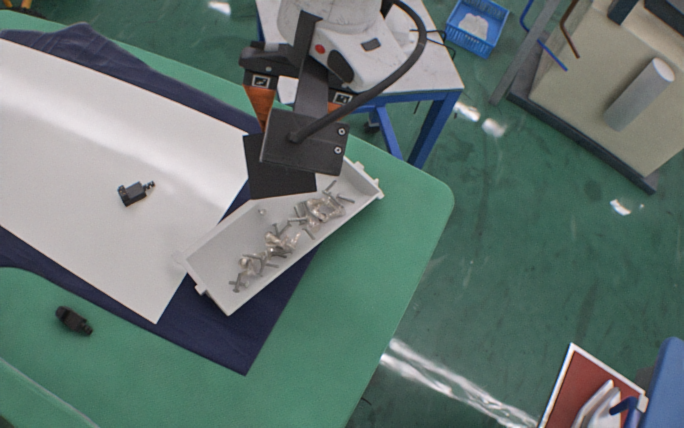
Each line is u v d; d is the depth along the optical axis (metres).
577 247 1.813
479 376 1.690
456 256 1.797
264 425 0.779
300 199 0.852
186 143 0.897
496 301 1.756
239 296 0.811
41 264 0.840
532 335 1.725
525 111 1.971
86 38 0.973
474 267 1.787
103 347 0.807
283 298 0.827
